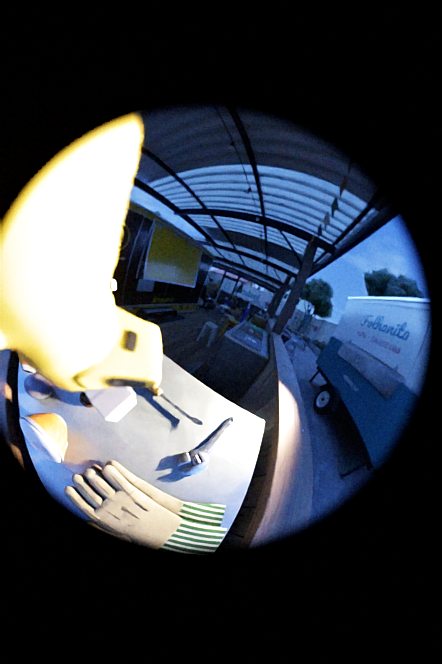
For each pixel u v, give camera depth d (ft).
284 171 1.433
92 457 0.299
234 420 0.934
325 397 4.938
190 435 0.727
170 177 3.331
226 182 3.048
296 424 0.928
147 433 0.628
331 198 1.282
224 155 1.592
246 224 6.254
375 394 1.759
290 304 4.741
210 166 2.266
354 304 5.452
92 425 0.477
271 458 0.612
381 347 2.271
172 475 0.412
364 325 3.992
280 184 2.071
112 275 5.448
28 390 0.242
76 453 0.254
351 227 1.505
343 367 4.973
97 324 0.185
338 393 4.213
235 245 11.529
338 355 5.971
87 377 0.182
